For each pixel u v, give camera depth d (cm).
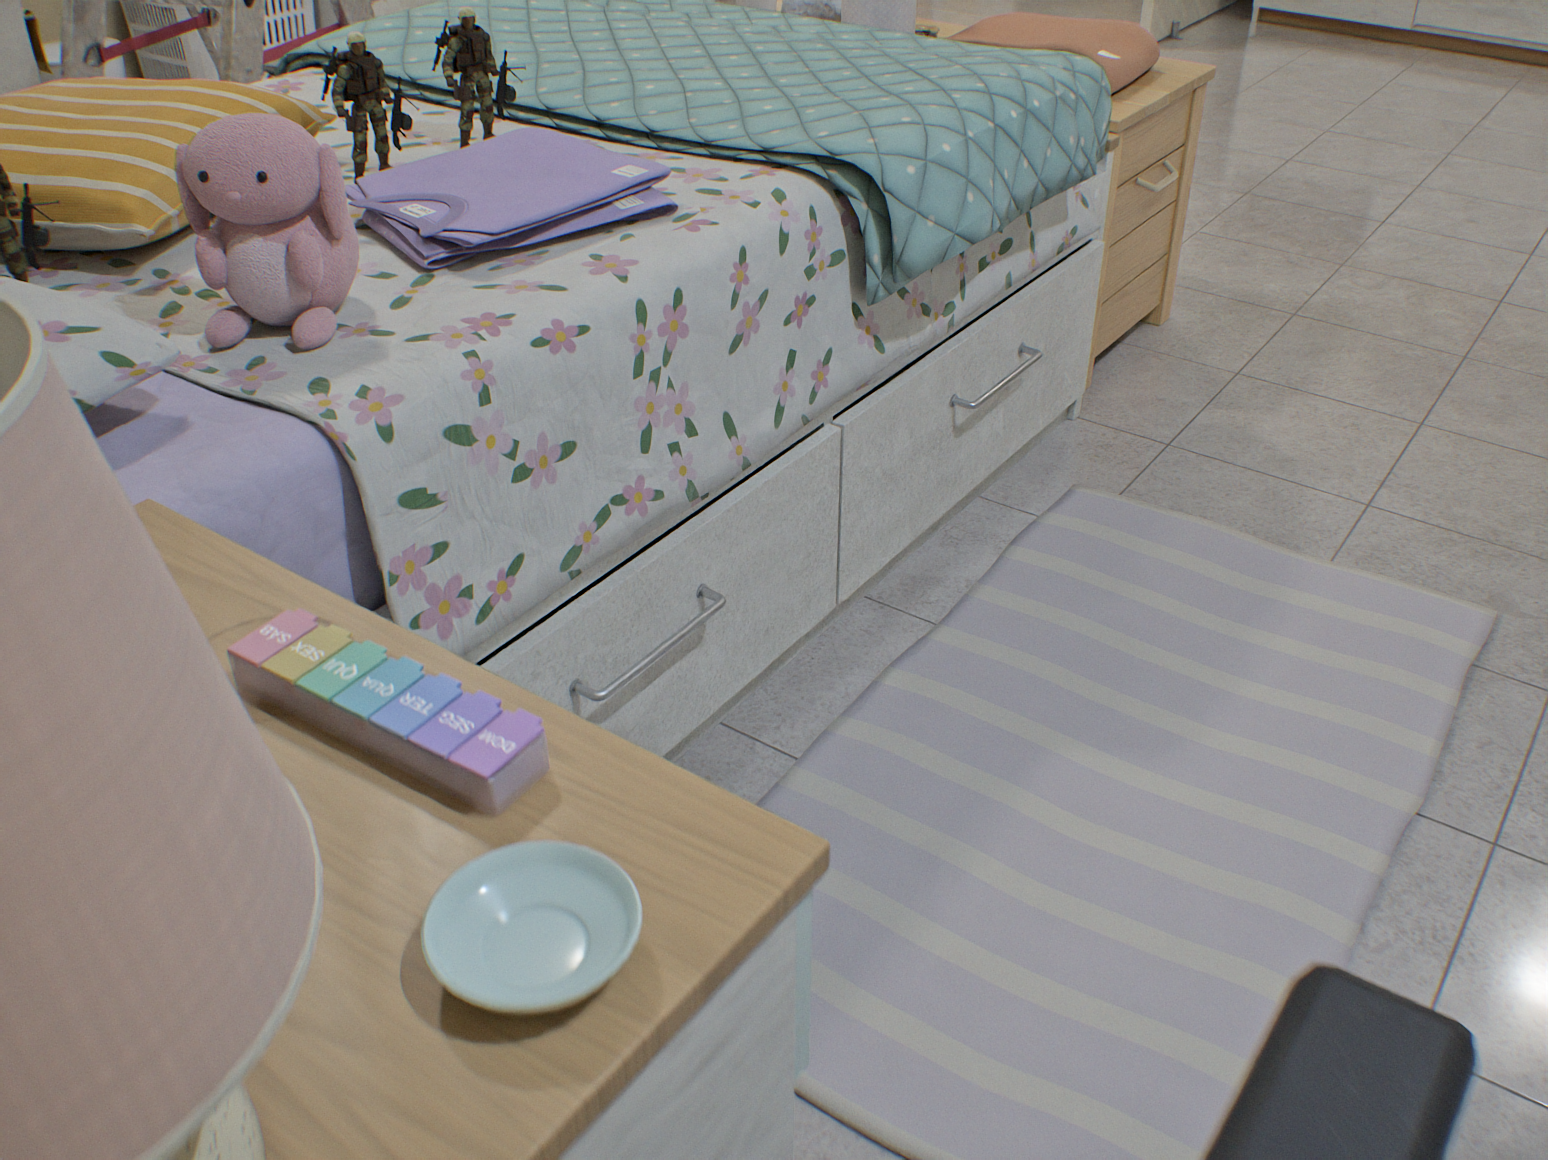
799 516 154.5
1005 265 180.0
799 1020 65.1
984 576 184.5
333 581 106.9
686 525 138.6
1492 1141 115.2
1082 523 195.5
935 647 171.6
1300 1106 42.3
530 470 117.9
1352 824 145.7
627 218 137.8
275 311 114.4
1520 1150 114.4
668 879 57.6
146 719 31.3
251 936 34.6
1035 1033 124.5
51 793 28.6
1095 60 211.3
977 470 192.2
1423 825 146.9
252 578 76.1
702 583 142.2
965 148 151.1
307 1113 48.3
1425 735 157.5
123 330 101.4
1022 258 183.4
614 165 141.4
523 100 168.6
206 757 33.6
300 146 108.3
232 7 251.2
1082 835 145.3
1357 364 241.2
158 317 120.6
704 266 131.5
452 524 111.9
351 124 145.1
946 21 460.0
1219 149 343.9
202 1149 43.1
